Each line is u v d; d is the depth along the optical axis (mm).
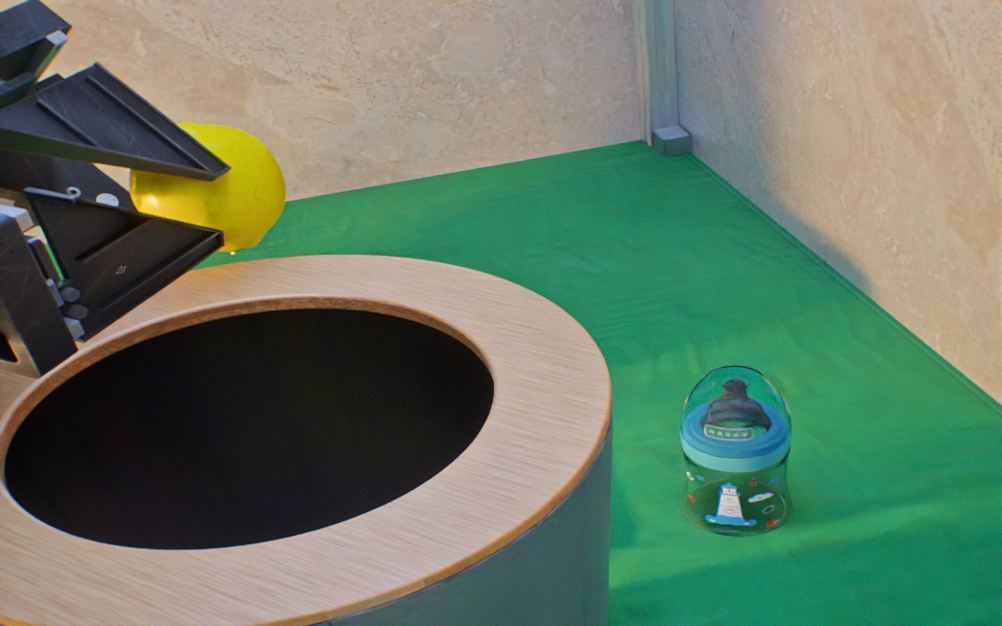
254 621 356
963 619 683
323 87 1175
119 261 446
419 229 1165
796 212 1066
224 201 520
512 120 1249
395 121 1218
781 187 1078
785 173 1061
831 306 980
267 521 648
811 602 705
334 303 523
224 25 1112
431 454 622
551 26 1191
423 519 389
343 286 526
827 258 1037
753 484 728
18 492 530
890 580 714
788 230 1094
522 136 1264
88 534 573
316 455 630
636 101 1270
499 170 1266
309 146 1213
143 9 1085
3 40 466
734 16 1056
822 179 997
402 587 364
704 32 1129
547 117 1257
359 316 574
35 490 540
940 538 740
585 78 1238
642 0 1166
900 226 902
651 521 777
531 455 412
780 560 736
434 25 1161
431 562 371
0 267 387
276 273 542
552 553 408
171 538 617
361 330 580
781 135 1044
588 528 431
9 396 474
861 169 930
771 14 988
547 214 1168
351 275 534
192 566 379
